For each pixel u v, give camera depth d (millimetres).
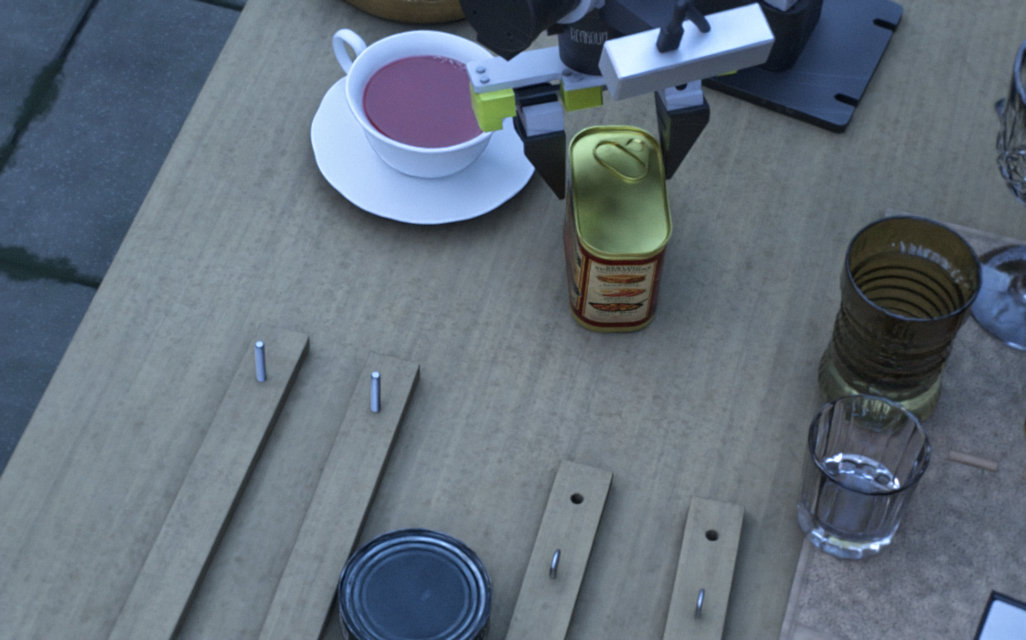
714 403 1385
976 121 1538
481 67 1349
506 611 1290
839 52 1558
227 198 1464
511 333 1410
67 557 1297
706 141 1515
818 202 1487
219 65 1535
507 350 1401
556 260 1447
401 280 1431
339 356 1392
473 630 1246
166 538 1291
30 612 1274
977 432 1376
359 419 1348
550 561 1295
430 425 1365
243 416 1345
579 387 1387
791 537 1329
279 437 1354
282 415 1364
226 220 1453
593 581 1304
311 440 1354
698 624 1274
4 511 1313
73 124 2616
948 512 1340
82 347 1387
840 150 1516
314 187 1474
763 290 1440
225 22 2727
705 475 1352
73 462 1336
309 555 1289
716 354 1408
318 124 1483
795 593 1301
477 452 1354
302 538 1296
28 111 2623
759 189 1491
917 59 1571
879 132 1528
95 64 2674
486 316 1417
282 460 1344
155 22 2721
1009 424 1381
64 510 1316
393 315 1414
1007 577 1315
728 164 1503
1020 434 1377
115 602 1281
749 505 1341
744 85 1535
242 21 1561
